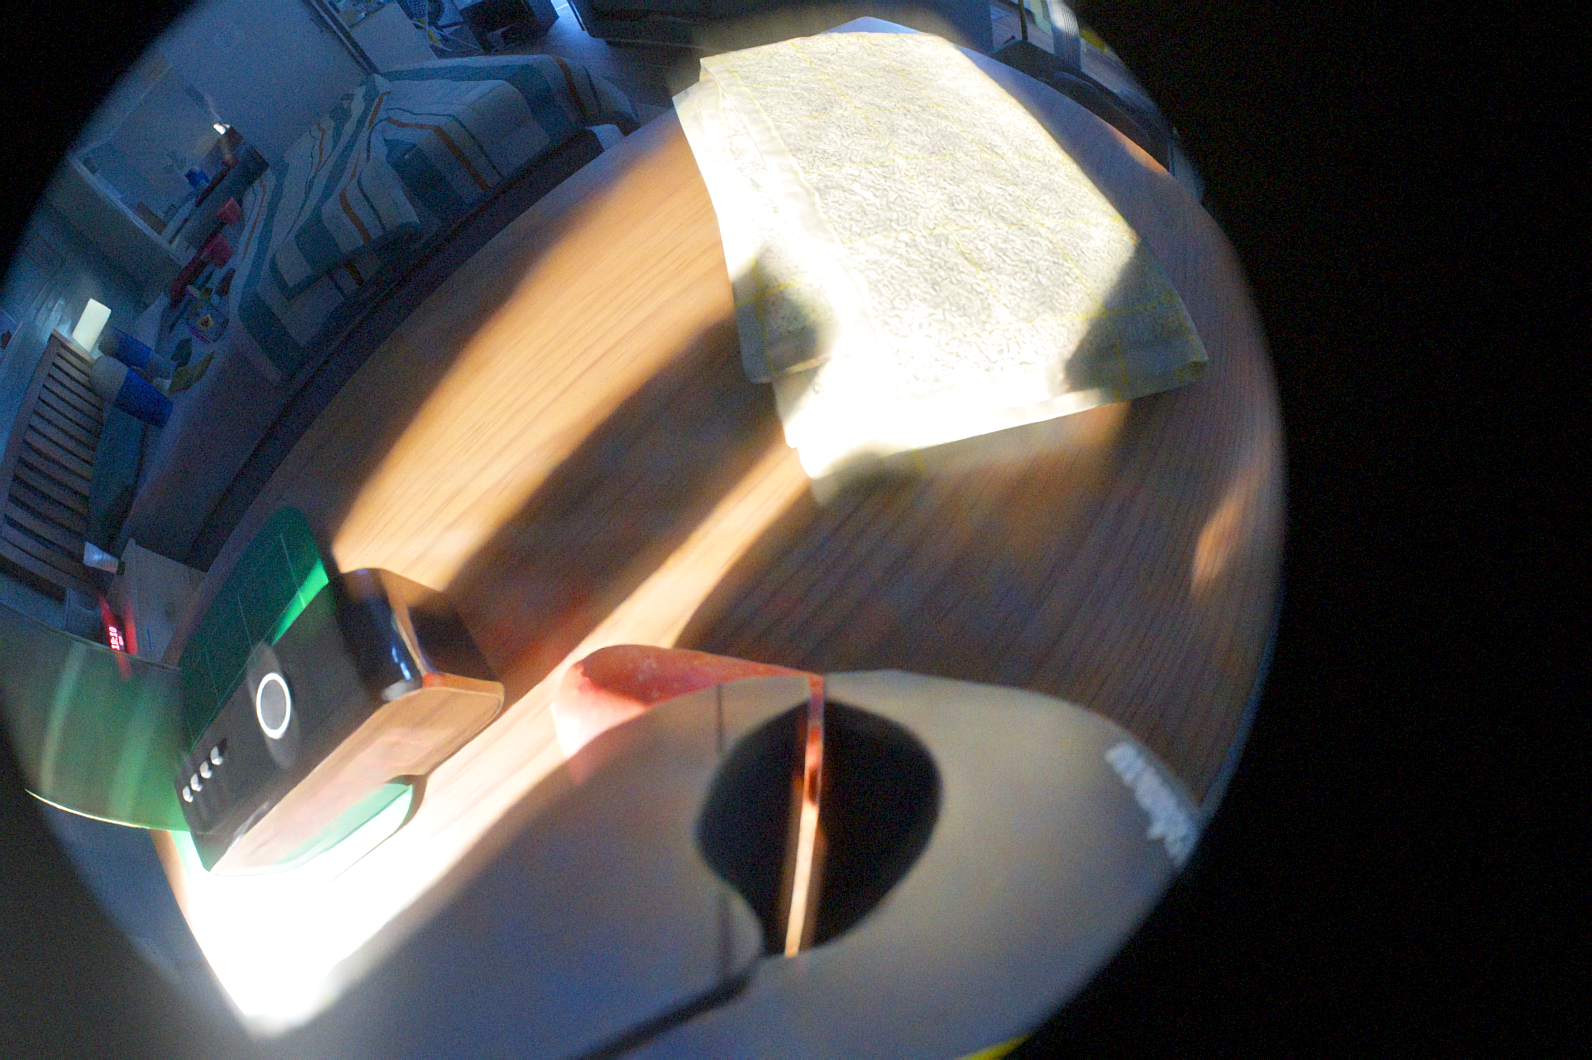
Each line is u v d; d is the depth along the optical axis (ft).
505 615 0.599
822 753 0.260
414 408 0.773
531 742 0.537
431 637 0.459
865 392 0.465
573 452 0.644
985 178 0.474
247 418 3.506
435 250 3.825
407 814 0.544
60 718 0.428
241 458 3.663
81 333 4.234
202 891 0.604
